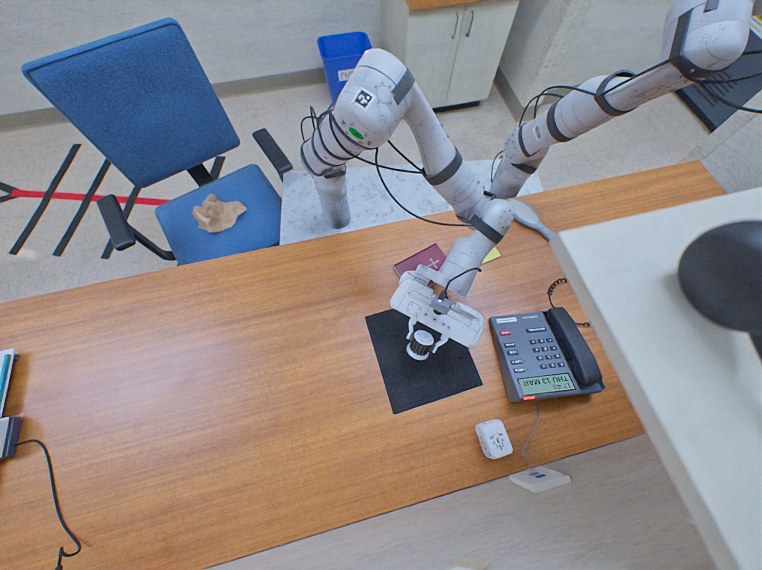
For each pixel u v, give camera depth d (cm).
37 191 185.6
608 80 56.6
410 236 90.6
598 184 98.9
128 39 88.3
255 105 216.6
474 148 203.8
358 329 79.7
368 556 46.3
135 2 165.5
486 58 182.0
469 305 82.6
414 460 68.4
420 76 181.9
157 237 174.8
